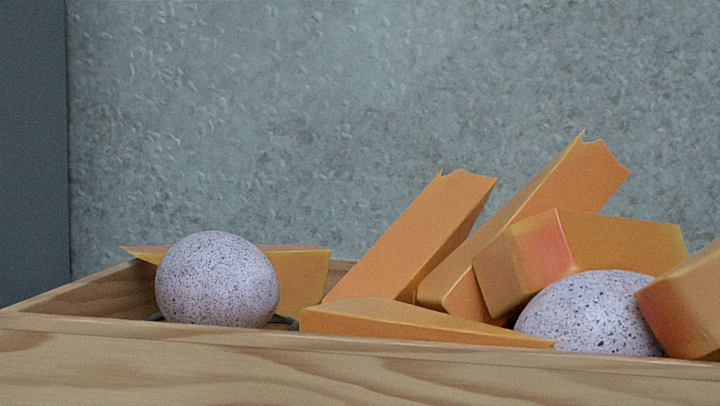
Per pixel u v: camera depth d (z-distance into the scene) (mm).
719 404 371
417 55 723
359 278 497
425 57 722
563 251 422
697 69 696
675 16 690
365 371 389
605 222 450
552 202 474
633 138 714
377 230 759
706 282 358
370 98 735
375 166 747
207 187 771
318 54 733
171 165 771
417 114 733
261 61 741
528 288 428
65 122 755
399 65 726
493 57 715
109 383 407
